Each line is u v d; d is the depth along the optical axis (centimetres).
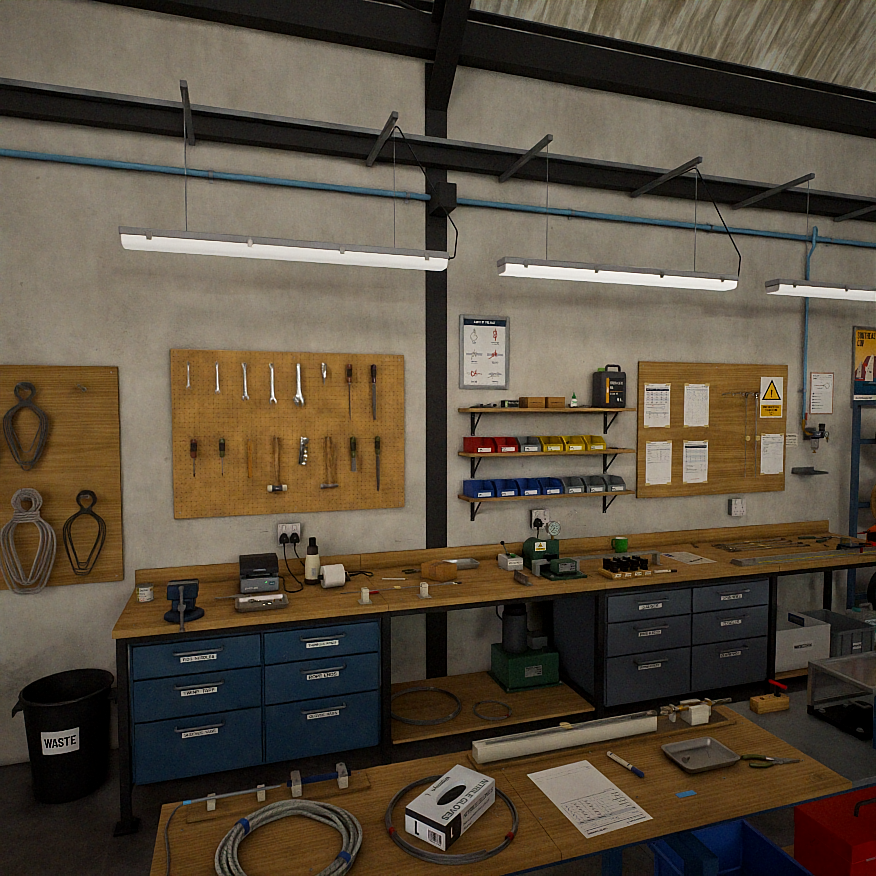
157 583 331.1
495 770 187.0
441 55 352.9
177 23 330.5
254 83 343.5
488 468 396.7
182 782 307.1
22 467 313.9
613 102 411.6
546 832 159.7
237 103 341.4
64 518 323.7
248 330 348.6
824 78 458.1
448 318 383.9
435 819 154.7
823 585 487.4
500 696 355.3
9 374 313.2
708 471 446.6
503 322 394.6
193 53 333.5
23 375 315.1
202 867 147.5
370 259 300.4
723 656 366.9
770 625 376.8
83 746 292.6
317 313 359.7
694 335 439.7
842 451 486.9
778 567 371.9
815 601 485.6
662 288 429.8
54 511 322.1
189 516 342.1
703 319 441.4
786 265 461.6
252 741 286.6
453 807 159.3
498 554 372.1
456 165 372.5
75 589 328.4
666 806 170.0
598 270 337.1
